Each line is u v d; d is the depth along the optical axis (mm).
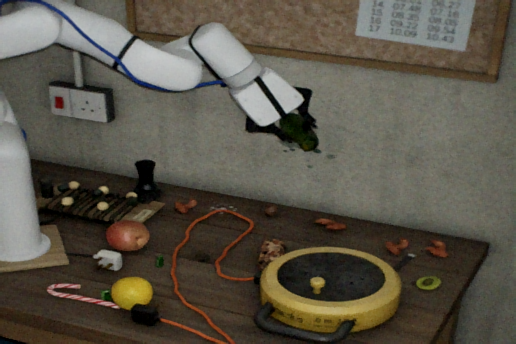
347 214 2173
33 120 2399
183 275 1965
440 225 2089
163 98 2196
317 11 1905
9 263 2001
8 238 1988
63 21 1704
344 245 2059
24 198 1944
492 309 2161
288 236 2097
